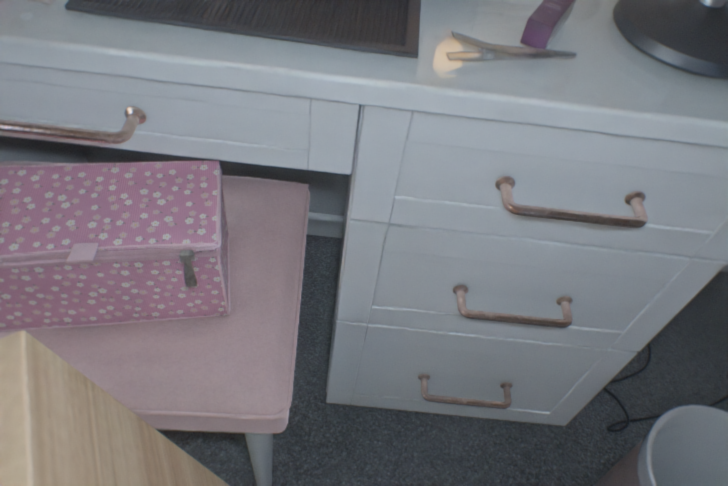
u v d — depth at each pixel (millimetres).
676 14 503
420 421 1046
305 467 972
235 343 608
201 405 577
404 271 654
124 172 579
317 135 502
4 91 490
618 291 659
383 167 527
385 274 661
